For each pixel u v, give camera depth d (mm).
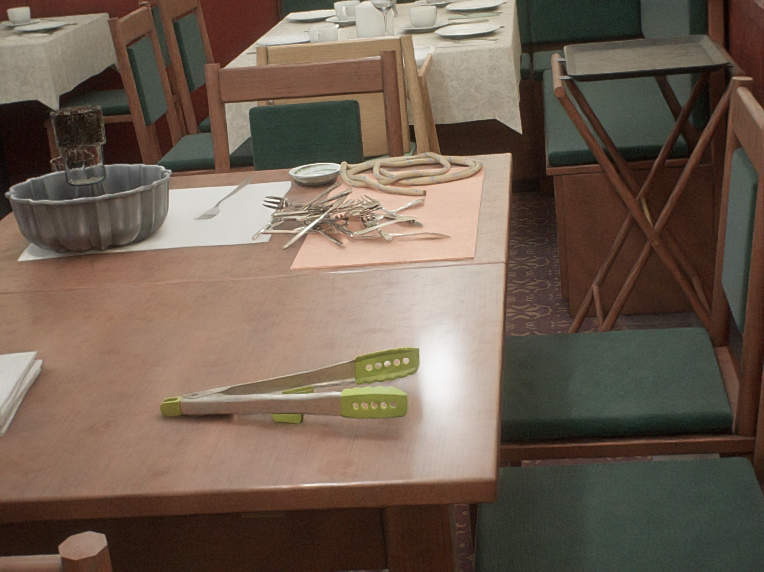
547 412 2205
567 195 3932
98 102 5417
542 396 2268
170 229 2378
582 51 3669
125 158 6006
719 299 2474
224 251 2219
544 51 5587
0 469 1495
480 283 1945
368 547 1513
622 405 2204
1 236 2441
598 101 4525
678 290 3984
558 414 2194
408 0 5597
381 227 2197
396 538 1490
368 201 2320
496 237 2152
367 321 1837
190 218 2437
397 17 4781
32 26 5433
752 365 2104
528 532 1841
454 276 1986
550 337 2521
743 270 2159
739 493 1890
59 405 1655
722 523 1816
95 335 1886
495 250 2088
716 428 2149
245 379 1679
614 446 2163
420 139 3419
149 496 1407
